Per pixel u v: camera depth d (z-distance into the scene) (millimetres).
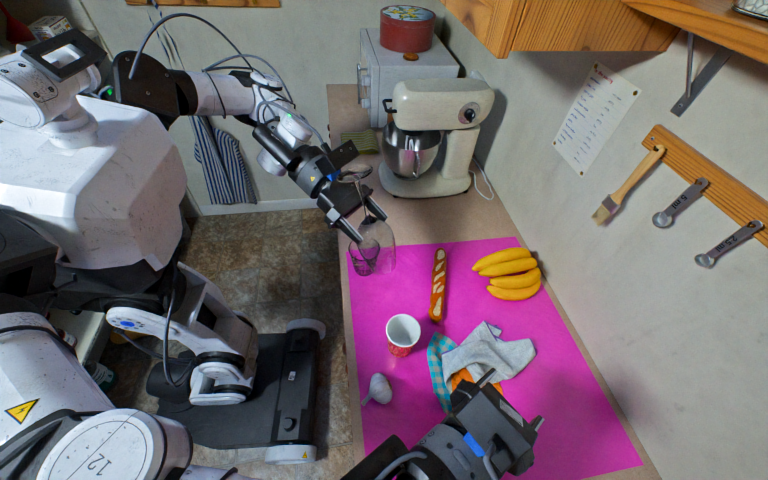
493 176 1159
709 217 492
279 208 2261
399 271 892
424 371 715
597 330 734
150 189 483
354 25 1473
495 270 823
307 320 1522
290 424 1189
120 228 434
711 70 469
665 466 598
